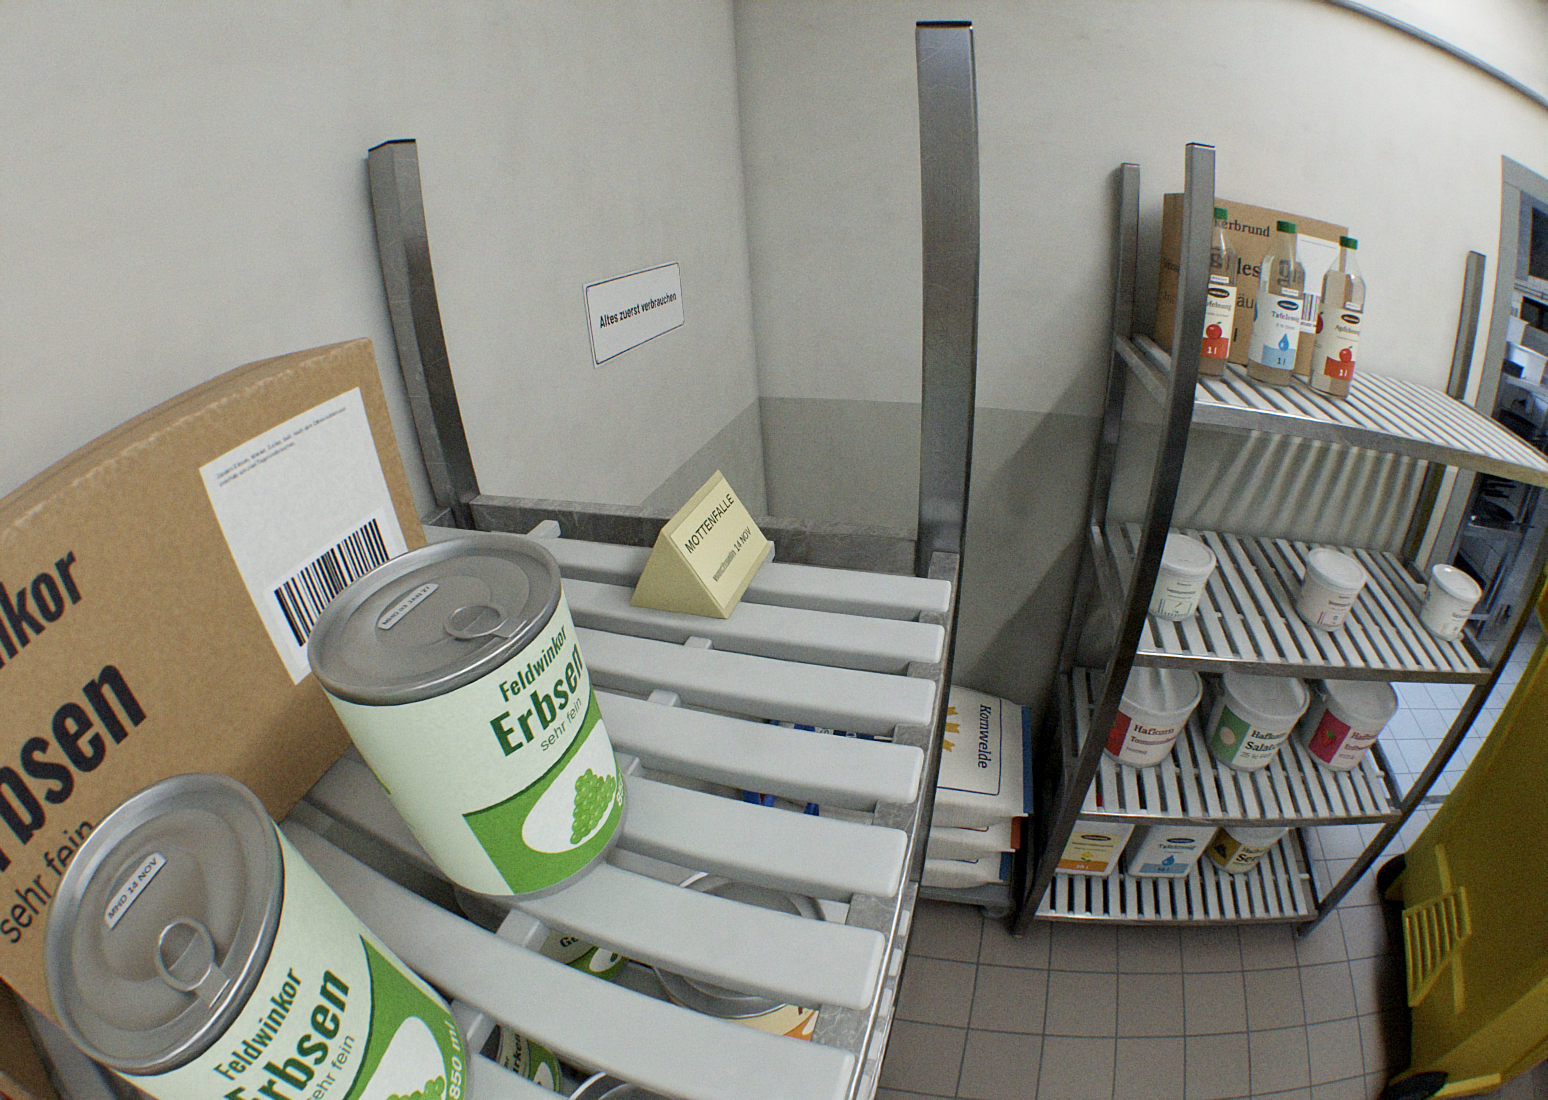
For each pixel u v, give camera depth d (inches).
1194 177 24.83
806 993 7.57
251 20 9.80
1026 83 39.48
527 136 24.40
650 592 15.74
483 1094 5.81
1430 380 38.53
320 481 10.55
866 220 48.74
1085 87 38.25
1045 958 57.15
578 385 32.21
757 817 10.39
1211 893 54.19
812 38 41.66
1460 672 31.41
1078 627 59.98
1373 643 36.37
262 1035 3.08
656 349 39.80
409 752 6.93
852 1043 6.94
